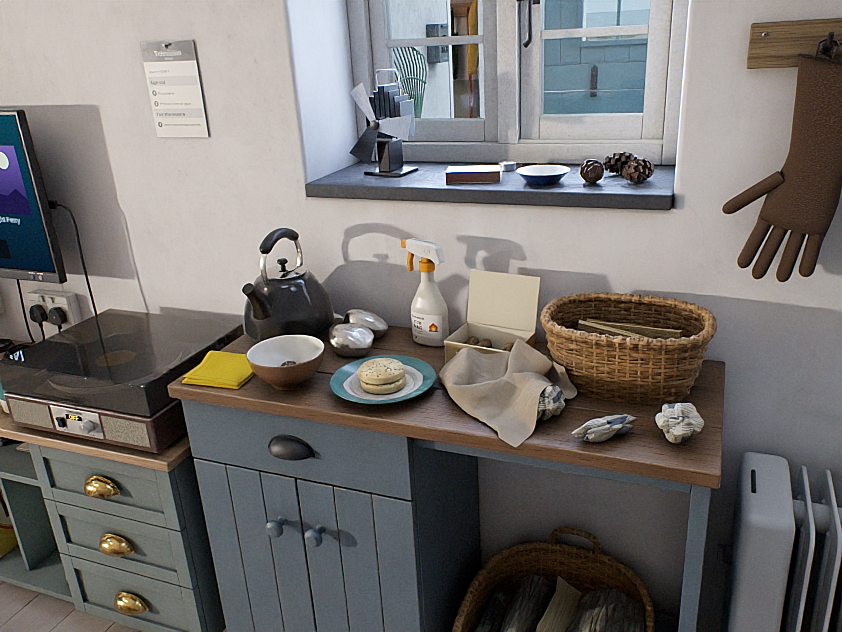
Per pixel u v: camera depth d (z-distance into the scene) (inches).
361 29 68.46
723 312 55.05
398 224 62.69
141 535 65.89
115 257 76.69
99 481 64.22
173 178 70.03
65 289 81.33
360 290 66.64
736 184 51.48
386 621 58.54
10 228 74.39
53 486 68.10
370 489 54.03
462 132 69.37
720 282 54.33
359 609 59.22
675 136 61.56
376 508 54.50
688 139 51.59
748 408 57.02
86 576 71.59
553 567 67.34
